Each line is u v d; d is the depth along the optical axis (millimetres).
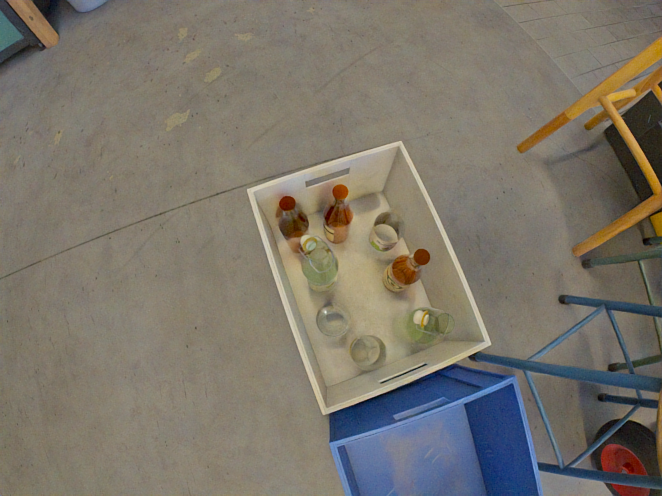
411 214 660
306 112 866
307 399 688
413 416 434
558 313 732
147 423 664
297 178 583
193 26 967
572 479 622
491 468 571
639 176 789
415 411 669
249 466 647
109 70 926
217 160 829
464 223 789
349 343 707
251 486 635
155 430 661
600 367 695
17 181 824
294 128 852
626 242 781
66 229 782
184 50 936
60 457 627
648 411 656
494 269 761
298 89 887
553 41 979
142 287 745
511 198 808
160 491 622
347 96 881
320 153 833
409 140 846
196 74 907
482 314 734
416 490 623
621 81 482
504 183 819
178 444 655
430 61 922
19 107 904
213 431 665
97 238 776
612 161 849
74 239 775
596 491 608
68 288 741
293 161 827
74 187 814
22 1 740
